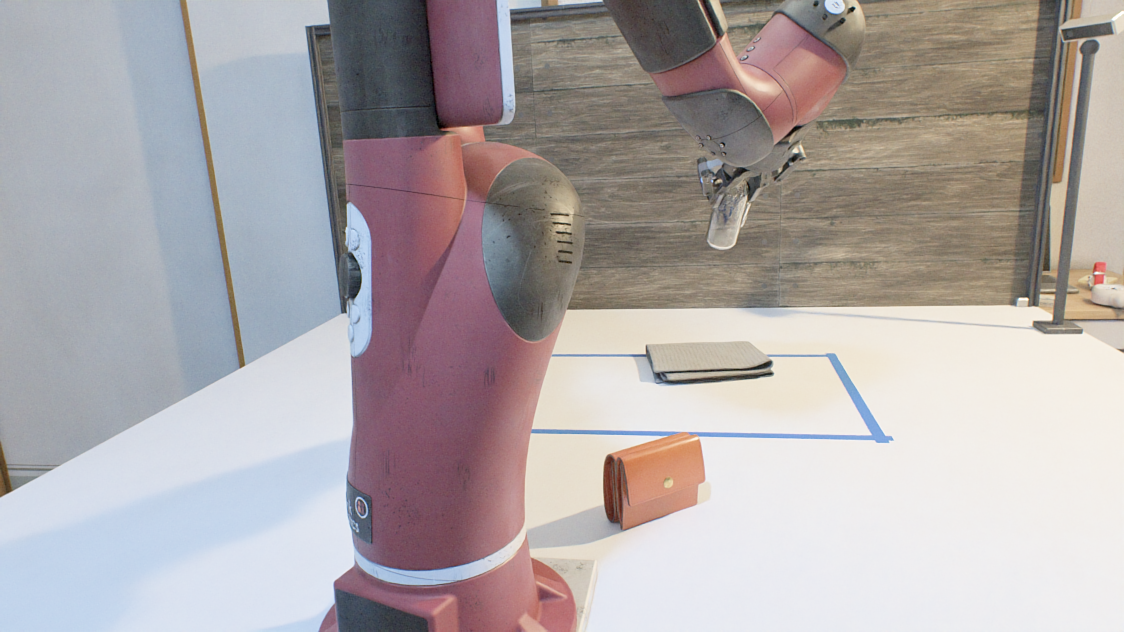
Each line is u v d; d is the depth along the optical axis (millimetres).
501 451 541
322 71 1738
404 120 500
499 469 546
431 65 506
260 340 1992
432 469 528
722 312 1677
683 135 1637
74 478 1001
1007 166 1543
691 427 1056
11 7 1917
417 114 502
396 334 524
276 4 1768
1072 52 2329
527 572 605
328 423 1145
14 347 2167
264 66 1809
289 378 1374
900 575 697
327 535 821
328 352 1529
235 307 1978
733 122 671
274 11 1773
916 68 1528
